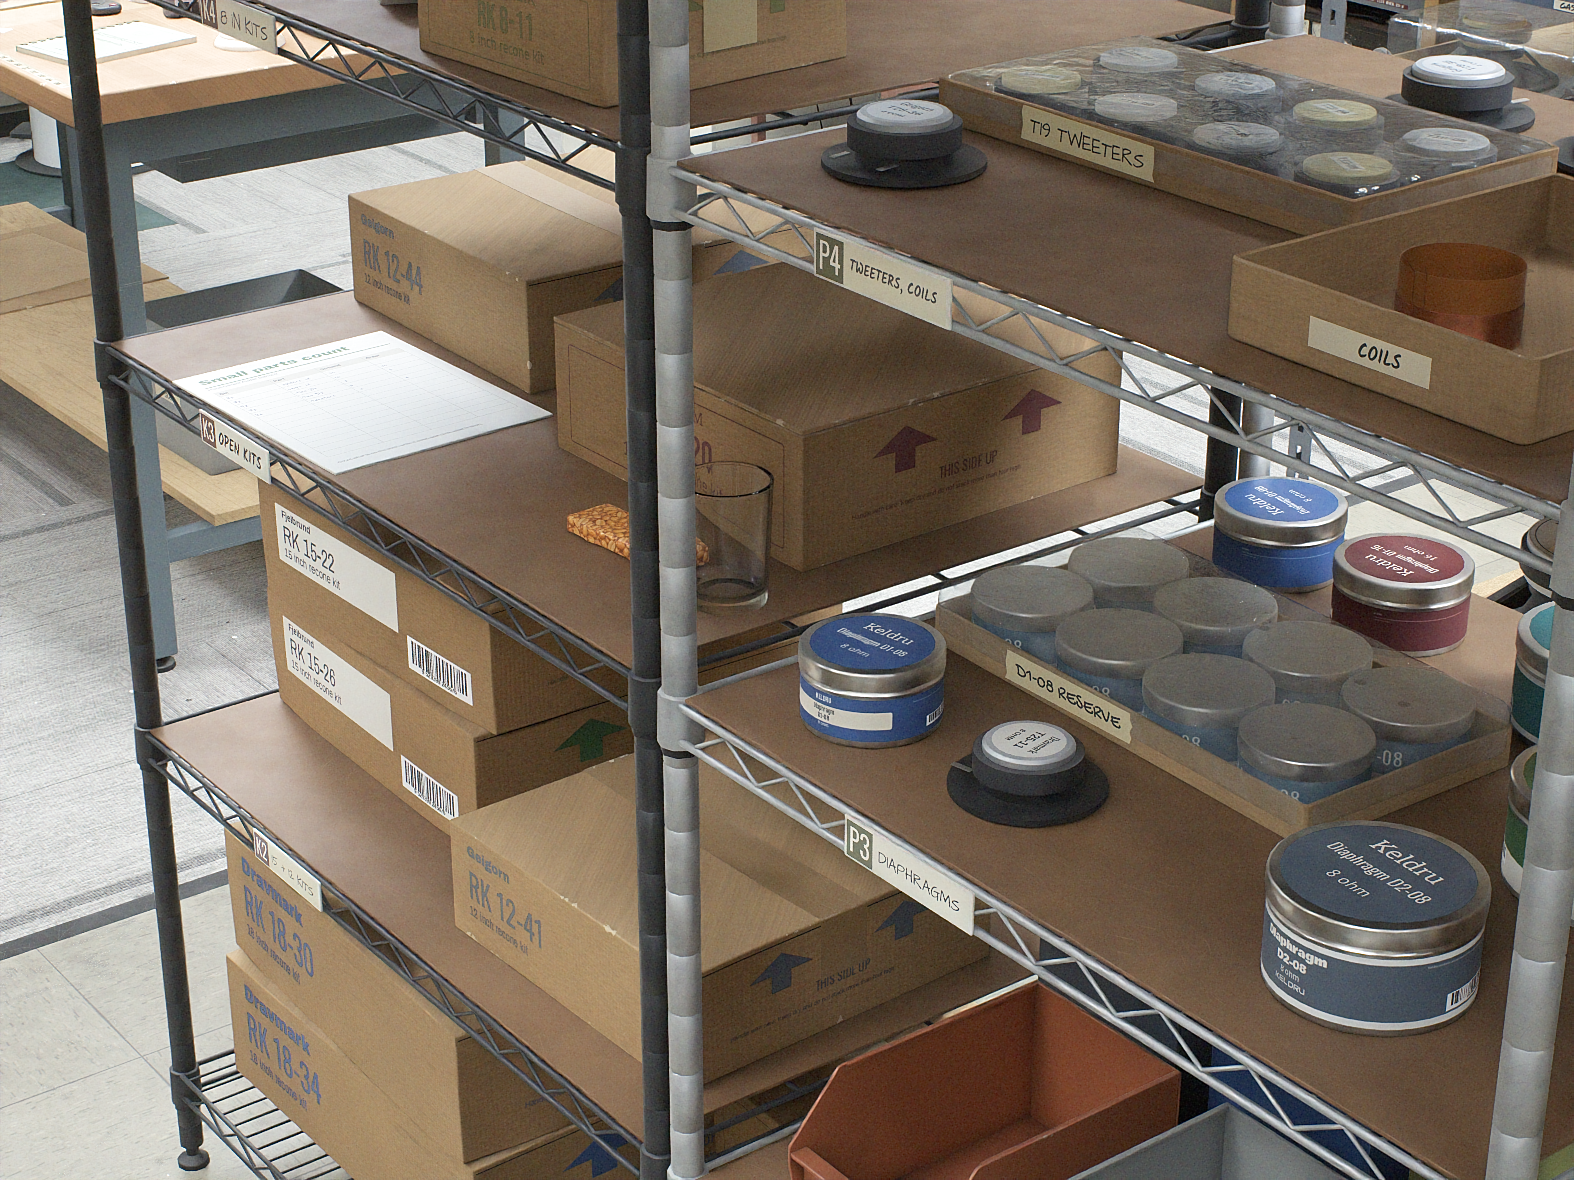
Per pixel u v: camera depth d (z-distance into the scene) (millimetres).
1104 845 1775
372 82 3990
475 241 2567
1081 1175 1921
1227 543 2128
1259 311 1471
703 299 2384
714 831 2397
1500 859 1759
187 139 3847
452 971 2389
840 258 1678
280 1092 2882
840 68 2021
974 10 2187
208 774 2708
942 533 2223
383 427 2425
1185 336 1499
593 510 2228
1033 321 2333
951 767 1855
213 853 3617
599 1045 2288
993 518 2251
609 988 2272
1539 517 4615
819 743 1900
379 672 2632
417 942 2431
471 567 2165
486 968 2393
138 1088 3141
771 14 1990
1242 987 1625
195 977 3349
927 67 2024
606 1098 2220
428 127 4204
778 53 2006
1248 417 2242
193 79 3763
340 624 2678
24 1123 3081
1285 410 1417
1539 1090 1403
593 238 2578
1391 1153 1490
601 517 2213
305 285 4453
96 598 4326
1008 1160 1946
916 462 2192
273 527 2736
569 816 2419
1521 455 1345
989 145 1838
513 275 2477
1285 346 1462
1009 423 2241
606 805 2438
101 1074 3166
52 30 4008
